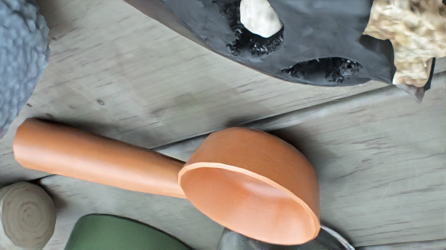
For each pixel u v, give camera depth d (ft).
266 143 1.095
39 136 1.324
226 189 1.239
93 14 1.057
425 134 1.033
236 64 1.044
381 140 1.078
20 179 1.633
